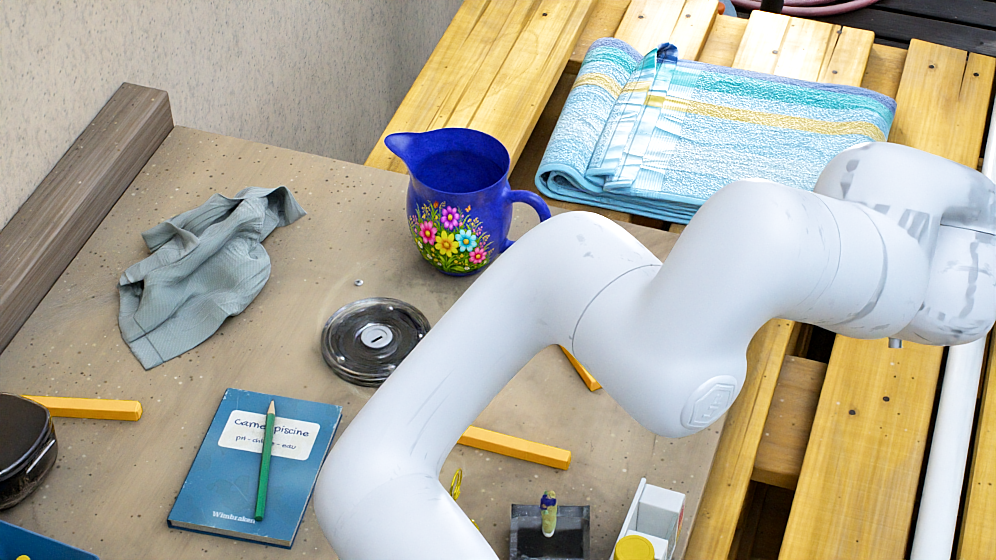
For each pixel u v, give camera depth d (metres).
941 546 1.333
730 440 1.428
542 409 1.433
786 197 0.921
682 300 0.924
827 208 0.951
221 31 1.908
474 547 0.982
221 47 1.918
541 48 1.847
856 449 1.422
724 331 0.922
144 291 1.495
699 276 0.919
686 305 0.922
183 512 1.333
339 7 2.259
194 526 1.331
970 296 1.068
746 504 1.484
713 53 1.880
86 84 1.630
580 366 1.454
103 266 1.561
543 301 0.994
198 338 1.488
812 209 0.934
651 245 1.588
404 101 1.775
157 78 1.777
